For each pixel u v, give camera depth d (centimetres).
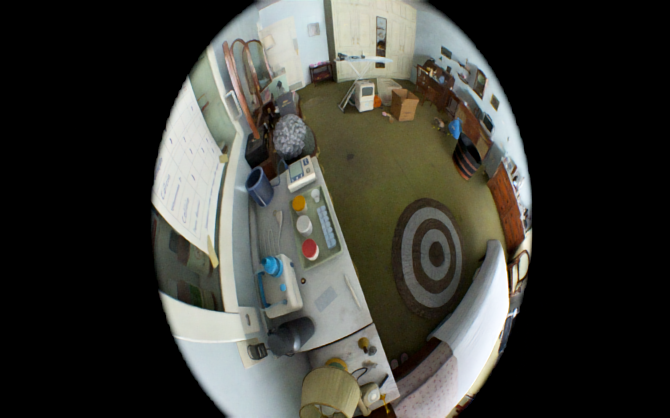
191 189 10.3
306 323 36.9
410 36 165.2
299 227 52.9
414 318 108.4
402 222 142.9
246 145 62.6
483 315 48.1
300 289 50.0
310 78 287.4
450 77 154.1
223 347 15.8
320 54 237.2
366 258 133.9
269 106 107.1
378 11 107.6
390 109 215.5
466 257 120.2
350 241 140.8
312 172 62.0
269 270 37.2
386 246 136.5
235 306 16.0
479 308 52.4
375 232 142.3
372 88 183.2
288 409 21.6
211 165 16.9
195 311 6.3
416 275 122.3
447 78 168.4
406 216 144.8
